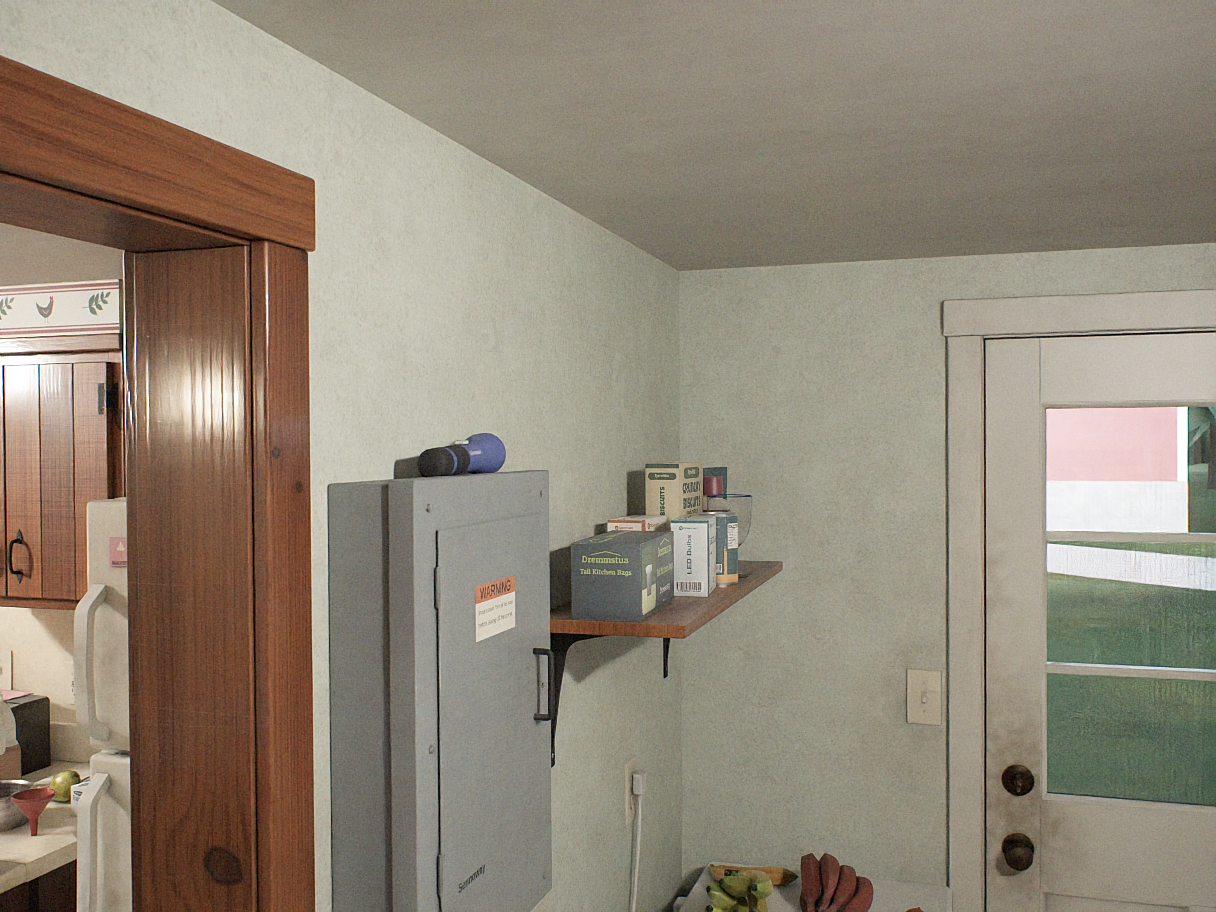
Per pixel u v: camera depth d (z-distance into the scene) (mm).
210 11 952
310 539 1063
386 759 1107
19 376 2638
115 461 2582
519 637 1332
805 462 2412
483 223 1489
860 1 964
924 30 1034
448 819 1149
